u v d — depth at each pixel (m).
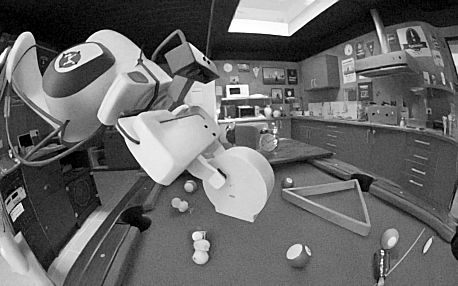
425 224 0.205
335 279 0.222
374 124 1.597
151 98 0.216
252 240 0.387
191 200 0.612
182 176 0.864
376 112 1.663
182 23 2.254
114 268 0.239
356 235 0.326
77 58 0.152
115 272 0.229
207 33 2.716
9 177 0.439
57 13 0.922
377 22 1.385
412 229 0.236
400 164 1.262
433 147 0.791
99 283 0.185
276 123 3.636
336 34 2.495
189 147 0.185
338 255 0.283
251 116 3.737
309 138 3.034
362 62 1.748
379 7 1.229
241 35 2.883
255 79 4.005
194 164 0.200
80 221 1.407
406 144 1.181
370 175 0.563
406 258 0.159
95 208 1.782
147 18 1.924
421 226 0.215
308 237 0.367
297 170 0.838
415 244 0.174
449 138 0.490
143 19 1.925
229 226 0.451
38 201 0.796
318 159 0.855
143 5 1.591
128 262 0.282
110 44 0.204
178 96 0.227
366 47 1.963
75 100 0.159
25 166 0.708
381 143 1.541
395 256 0.195
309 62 3.146
